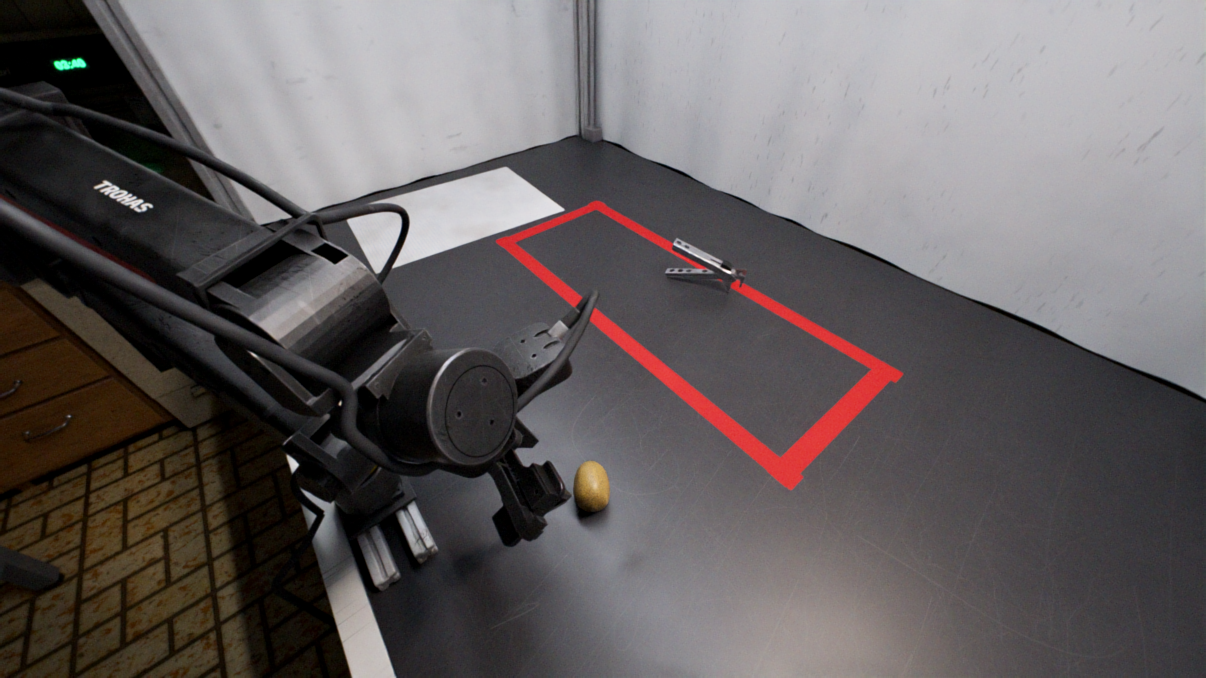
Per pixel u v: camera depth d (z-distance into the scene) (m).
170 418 1.519
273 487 1.428
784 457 0.507
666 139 1.099
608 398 0.574
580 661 0.368
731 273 0.715
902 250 0.774
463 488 0.483
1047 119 0.563
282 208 0.233
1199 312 0.536
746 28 0.813
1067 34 0.521
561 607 0.398
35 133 0.244
